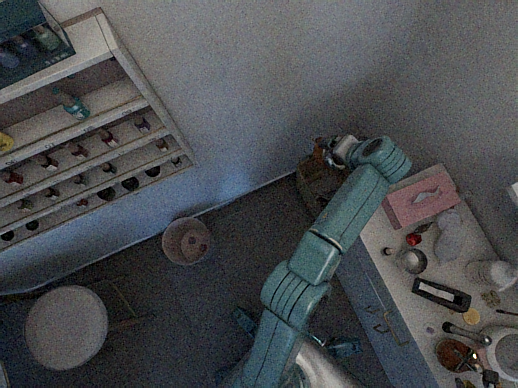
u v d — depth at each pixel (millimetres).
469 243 1112
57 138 625
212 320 1919
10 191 756
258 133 1227
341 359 1859
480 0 785
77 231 1363
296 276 562
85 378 1884
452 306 1030
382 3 807
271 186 2051
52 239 1324
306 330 621
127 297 1958
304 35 791
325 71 1004
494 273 957
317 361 930
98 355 1904
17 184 744
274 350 614
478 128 960
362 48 971
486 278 987
